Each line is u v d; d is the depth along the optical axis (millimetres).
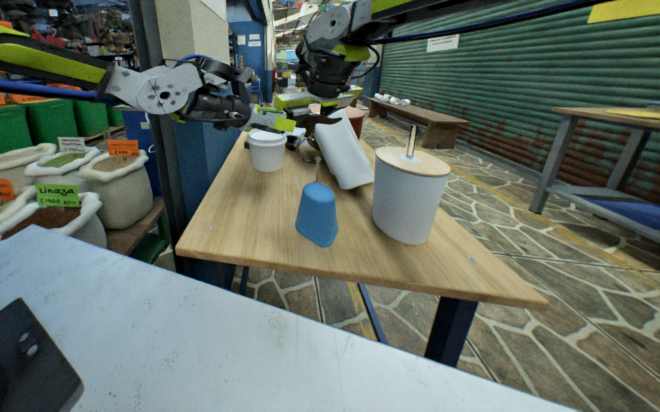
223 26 634
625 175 929
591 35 1133
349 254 267
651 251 824
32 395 143
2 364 158
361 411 139
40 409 137
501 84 1595
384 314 635
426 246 276
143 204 739
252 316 194
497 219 1010
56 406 138
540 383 492
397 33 2991
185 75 205
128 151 748
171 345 174
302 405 142
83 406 144
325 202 274
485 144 1722
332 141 443
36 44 120
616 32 1050
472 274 238
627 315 619
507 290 220
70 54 133
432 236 292
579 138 1180
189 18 403
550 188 986
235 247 281
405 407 140
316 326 185
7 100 1914
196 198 520
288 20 9569
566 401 465
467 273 239
